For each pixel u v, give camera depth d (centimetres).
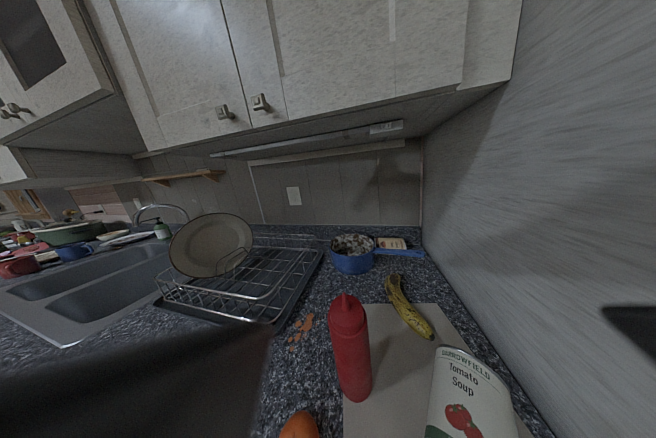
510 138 20.0
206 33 26.4
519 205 19.4
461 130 30.2
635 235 10.9
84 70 32.9
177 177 78.9
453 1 17.7
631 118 10.8
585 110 13.0
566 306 15.2
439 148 40.1
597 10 12.0
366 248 56.6
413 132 44.2
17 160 62.4
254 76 26.3
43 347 31.8
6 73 41.0
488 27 18.6
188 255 41.4
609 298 12.4
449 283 39.4
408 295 36.4
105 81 33.6
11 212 174.5
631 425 11.7
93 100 37.0
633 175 10.9
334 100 24.1
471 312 30.9
